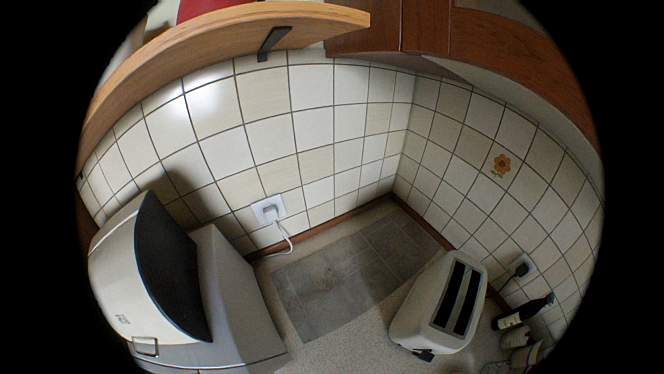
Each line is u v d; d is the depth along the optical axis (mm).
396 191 697
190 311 122
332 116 354
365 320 366
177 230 192
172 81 122
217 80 181
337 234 594
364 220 645
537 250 189
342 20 88
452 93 322
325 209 549
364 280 460
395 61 234
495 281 332
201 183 268
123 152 101
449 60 105
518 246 256
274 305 387
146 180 171
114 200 105
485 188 340
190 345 96
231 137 259
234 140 267
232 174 308
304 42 170
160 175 193
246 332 182
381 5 102
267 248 500
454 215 465
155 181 189
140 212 101
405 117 483
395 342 288
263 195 383
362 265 500
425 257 509
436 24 77
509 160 250
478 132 307
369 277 467
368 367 253
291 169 385
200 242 254
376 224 627
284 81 250
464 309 238
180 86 139
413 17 89
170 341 69
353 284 451
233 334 144
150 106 114
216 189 298
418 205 607
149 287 70
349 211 634
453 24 63
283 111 289
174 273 135
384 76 346
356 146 453
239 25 59
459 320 224
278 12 62
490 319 276
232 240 404
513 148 230
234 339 137
